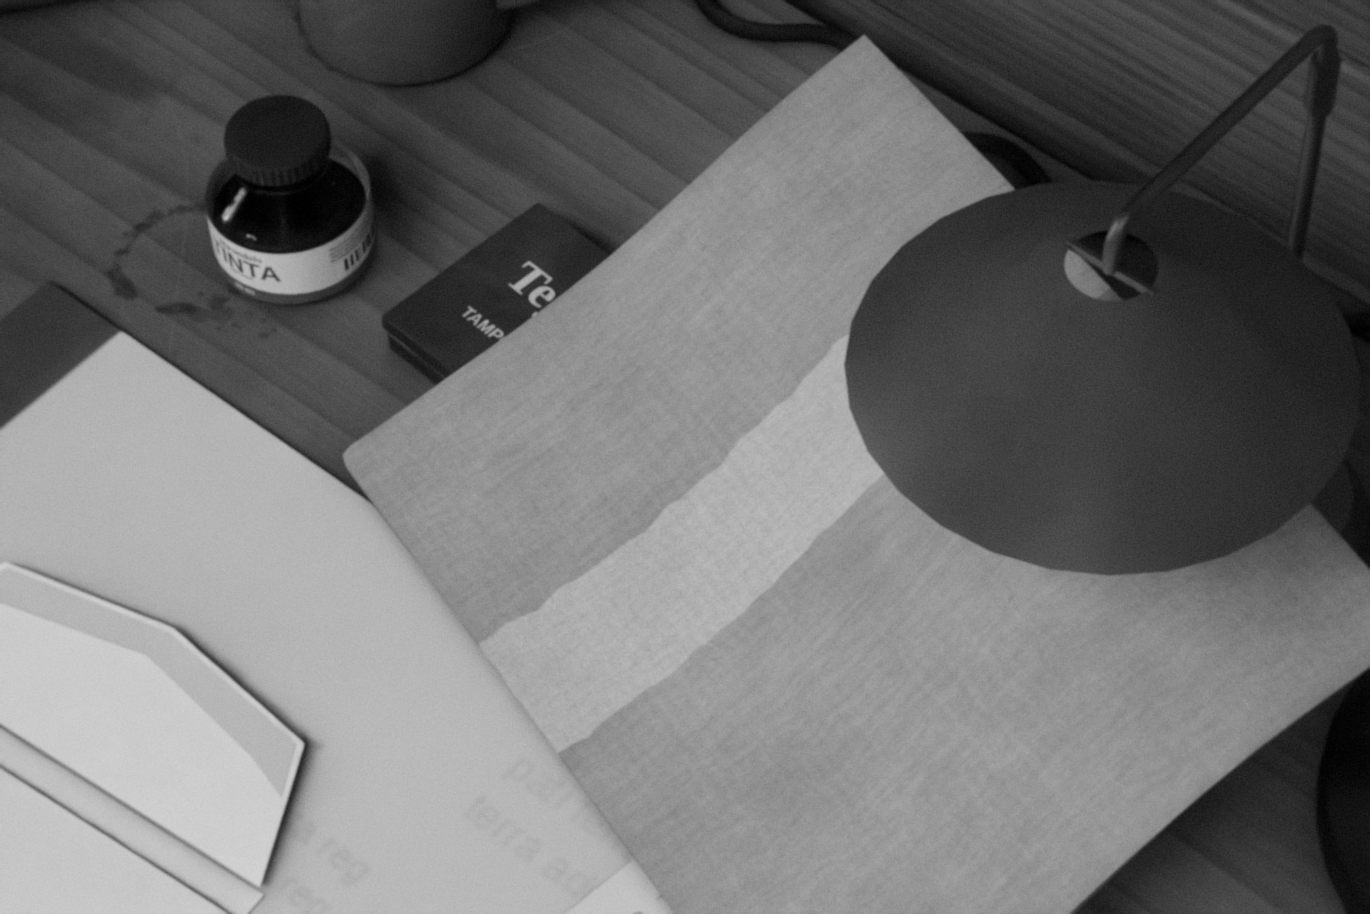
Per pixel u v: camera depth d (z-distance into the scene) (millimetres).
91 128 1186
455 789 1006
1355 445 1082
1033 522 860
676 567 1031
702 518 1035
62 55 1209
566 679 1022
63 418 1099
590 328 1081
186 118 1187
